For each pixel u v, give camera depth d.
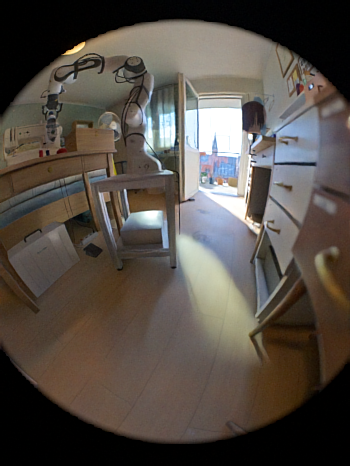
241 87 1.313
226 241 1.035
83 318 0.443
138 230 0.703
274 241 0.411
